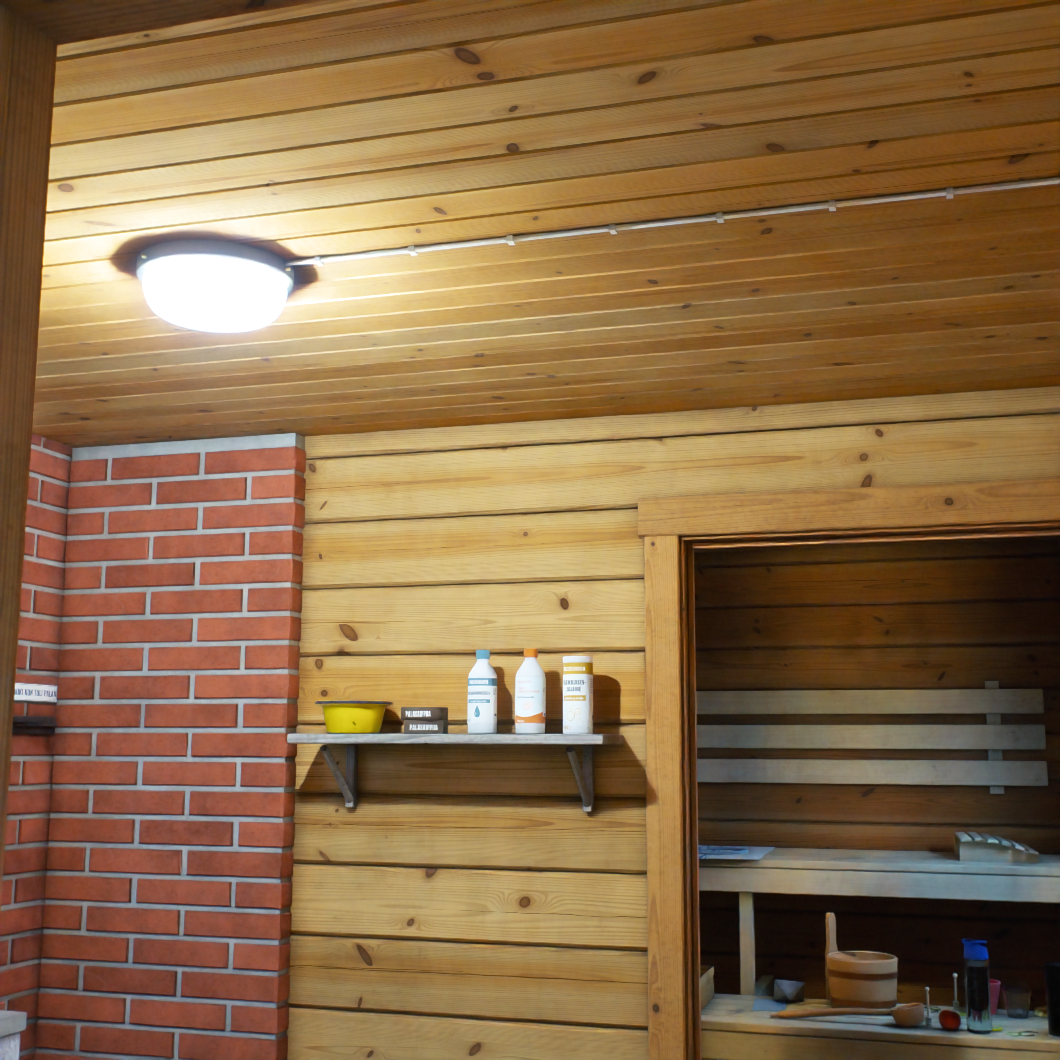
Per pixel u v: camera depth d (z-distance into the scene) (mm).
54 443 3467
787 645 5253
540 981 3023
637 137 1730
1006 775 4911
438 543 3257
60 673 3440
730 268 2196
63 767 3388
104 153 1779
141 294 2334
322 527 3353
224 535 3358
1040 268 2190
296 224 2018
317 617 3319
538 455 3219
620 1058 2947
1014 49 1504
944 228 2023
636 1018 2950
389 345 2625
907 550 5179
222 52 1518
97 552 3457
